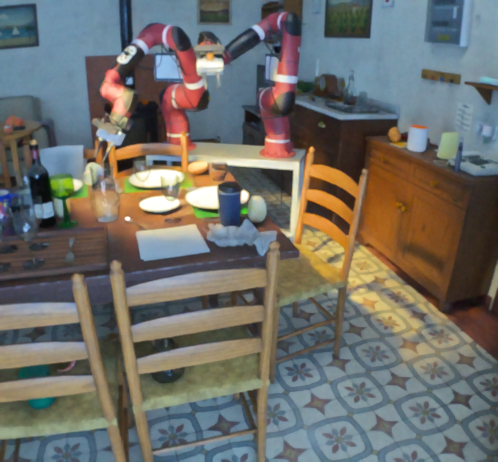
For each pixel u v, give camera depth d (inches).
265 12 189.65
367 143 111.28
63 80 176.76
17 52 166.01
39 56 169.65
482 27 84.39
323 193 75.61
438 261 89.74
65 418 43.15
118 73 75.71
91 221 60.37
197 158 95.28
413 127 95.15
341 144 116.04
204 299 88.07
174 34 76.92
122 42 169.59
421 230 94.26
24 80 171.42
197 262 50.02
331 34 146.78
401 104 116.04
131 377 43.52
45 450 57.50
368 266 111.44
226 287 41.44
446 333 85.41
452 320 89.55
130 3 164.59
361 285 102.74
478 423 63.43
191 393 47.78
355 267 110.89
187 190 72.07
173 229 57.85
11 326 34.74
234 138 211.66
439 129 102.88
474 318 90.09
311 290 68.55
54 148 83.94
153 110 174.76
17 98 166.19
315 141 130.01
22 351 36.43
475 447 59.14
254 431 53.81
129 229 58.10
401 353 79.93
